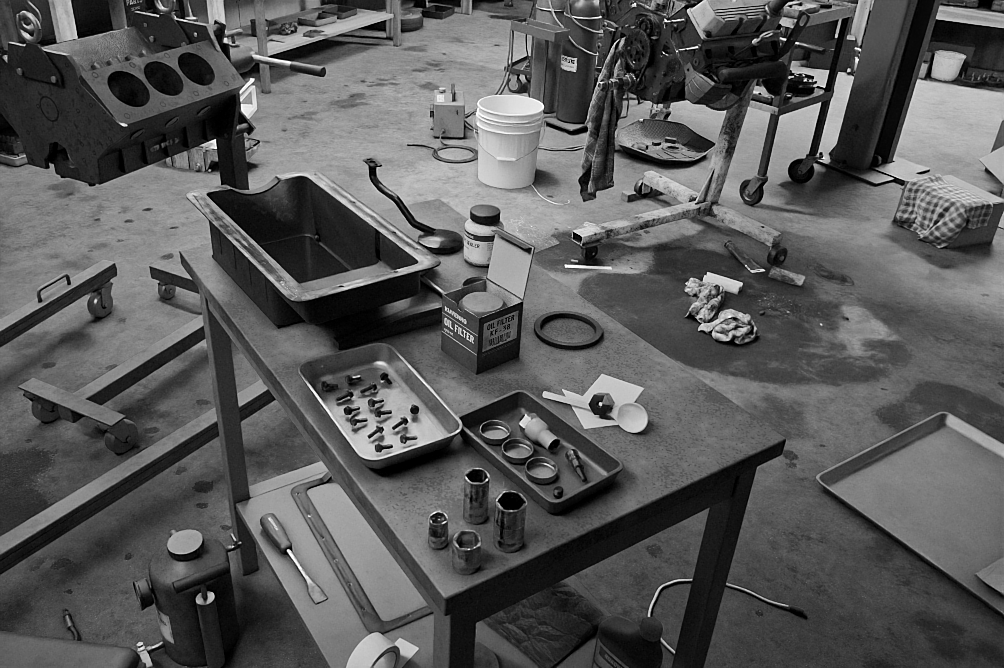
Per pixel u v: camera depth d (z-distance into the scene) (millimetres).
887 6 4139
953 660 1882
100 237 3395
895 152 4580
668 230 3741
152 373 2635
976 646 1918
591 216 3825
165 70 2102
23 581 1931
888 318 3176
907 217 3864
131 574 1964
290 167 4130
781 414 2627
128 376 2423
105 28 4602
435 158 4327
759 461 1190
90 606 1883
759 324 3087
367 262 1488
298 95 5110
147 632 1833
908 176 4412
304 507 1860
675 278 3358
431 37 6526
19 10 4255
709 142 4609
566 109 4766
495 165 3999
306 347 1337
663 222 3560
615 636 1409
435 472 1105
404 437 1126
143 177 3931
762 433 1212
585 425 1204
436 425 1172
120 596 1910
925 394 2762
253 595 1932
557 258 3452
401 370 1256
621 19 3196
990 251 3732
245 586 1952
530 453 1125
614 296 3208
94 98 1920
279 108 4884
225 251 1493
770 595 2012
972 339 3077
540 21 4697
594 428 1201
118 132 1934
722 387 2734
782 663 1852
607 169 3395
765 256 3570
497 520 977
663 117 4752
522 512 968
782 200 4105
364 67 5710
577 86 4688
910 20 4120
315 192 1590
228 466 1810
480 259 1588
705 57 2895
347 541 1786
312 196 1607
